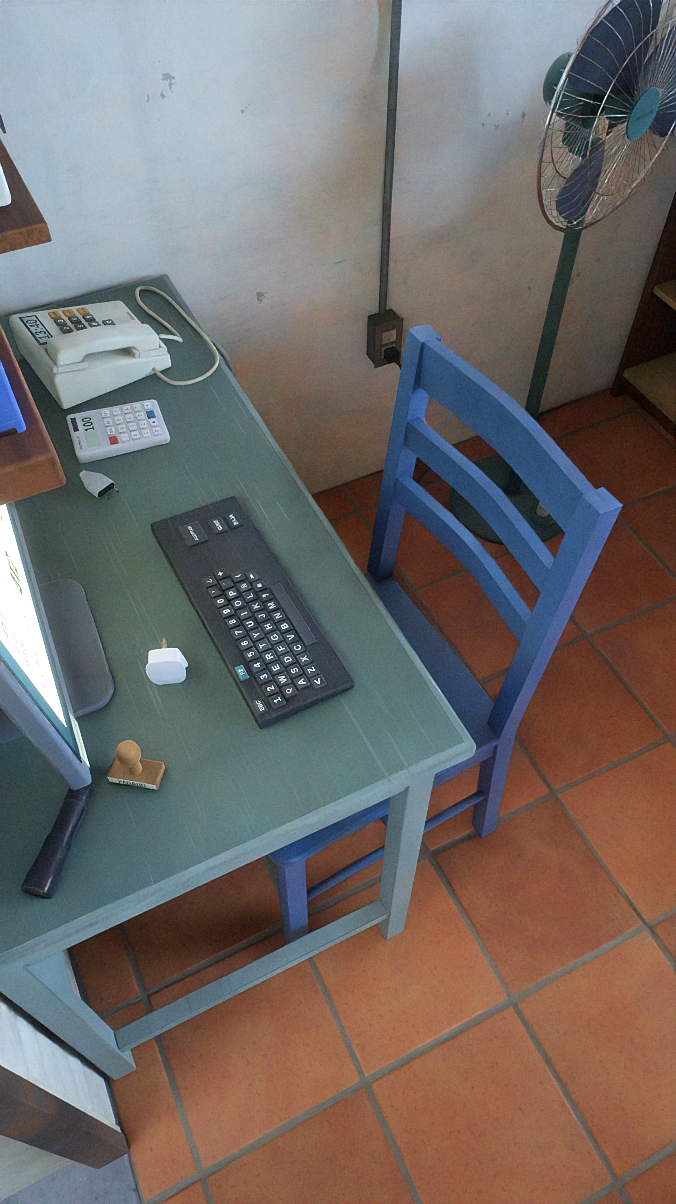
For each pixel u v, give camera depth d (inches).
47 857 36.49
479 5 61.30
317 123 62.22
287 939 62.63
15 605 34.44
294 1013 61.23
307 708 42.00
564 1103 57.81
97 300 62.40
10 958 35.35
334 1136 56.85
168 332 60.07
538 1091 58.23
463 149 69.10
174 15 53.36
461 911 65.43
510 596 48.15
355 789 39.43
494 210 74.85
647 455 94.29
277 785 39.60
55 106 54.08
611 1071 58.89
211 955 63.66
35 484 18.52
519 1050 59.69
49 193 57.64
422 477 92.67
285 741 40.94
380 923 63.51
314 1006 61.48
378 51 60.45
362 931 64.51
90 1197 55.12
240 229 65.55
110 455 52.53
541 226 78.52
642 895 65.86
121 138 57.12
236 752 40.63
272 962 57.62
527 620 47.15
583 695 76.40
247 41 56.24
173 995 62.07
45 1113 40.65
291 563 47.49
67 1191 55.33
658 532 87.65
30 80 52.50
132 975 62.95
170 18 53.38
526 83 67.36
